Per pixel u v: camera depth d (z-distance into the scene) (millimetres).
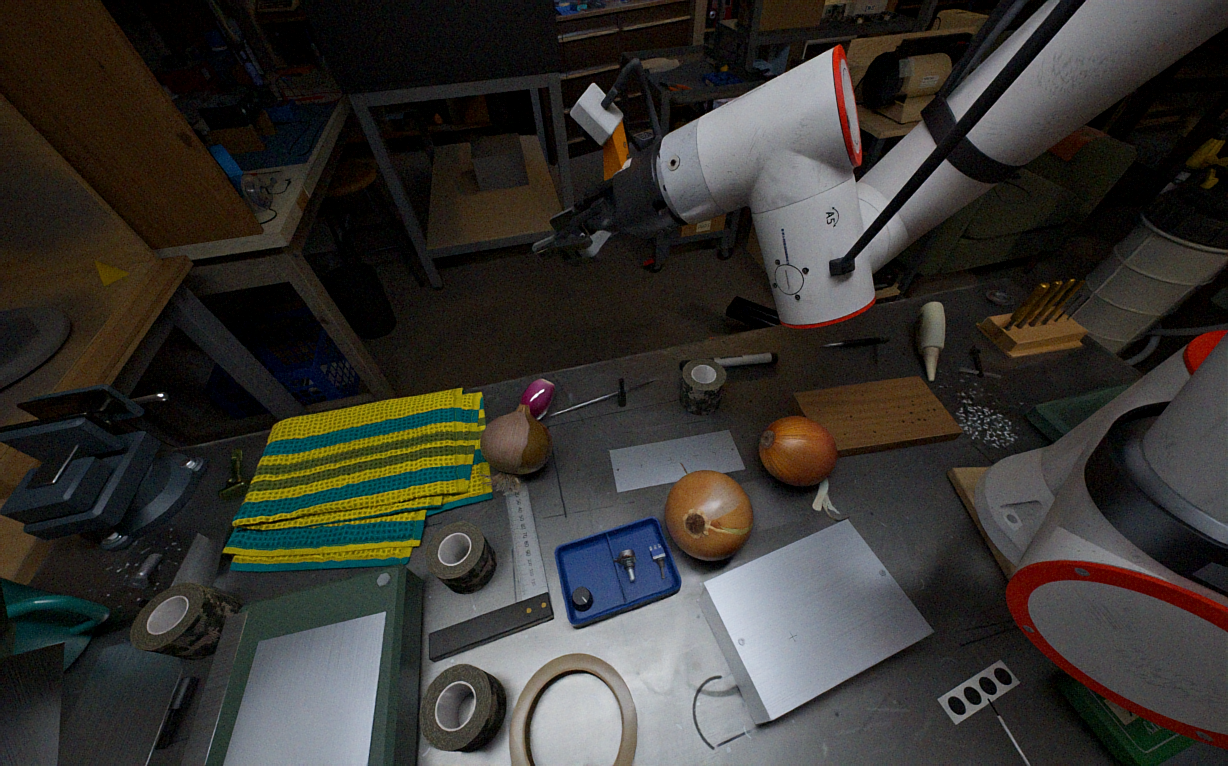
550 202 2228
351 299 1751
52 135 788
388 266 2309
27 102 749
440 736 310
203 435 1421
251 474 513
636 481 490
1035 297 555
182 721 361
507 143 2322
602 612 389
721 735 345
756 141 312
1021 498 402
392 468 491
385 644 349
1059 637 268
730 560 433
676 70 1847
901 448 510
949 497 469
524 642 391
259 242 1005
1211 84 1876
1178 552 202
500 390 587
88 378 710
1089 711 336
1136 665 240
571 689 367
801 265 341
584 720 354
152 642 355
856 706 354
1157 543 208
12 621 240
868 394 540
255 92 1621
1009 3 255
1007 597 282
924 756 333
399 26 1404
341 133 1645
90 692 375
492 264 2292
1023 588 269
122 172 851
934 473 488
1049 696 355
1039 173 1906
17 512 394
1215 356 192
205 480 510
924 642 382
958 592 407
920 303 678
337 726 314
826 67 282
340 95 1660
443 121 3292
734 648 341
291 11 2532
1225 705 216
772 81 311
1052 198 1751
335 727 314
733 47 3631
